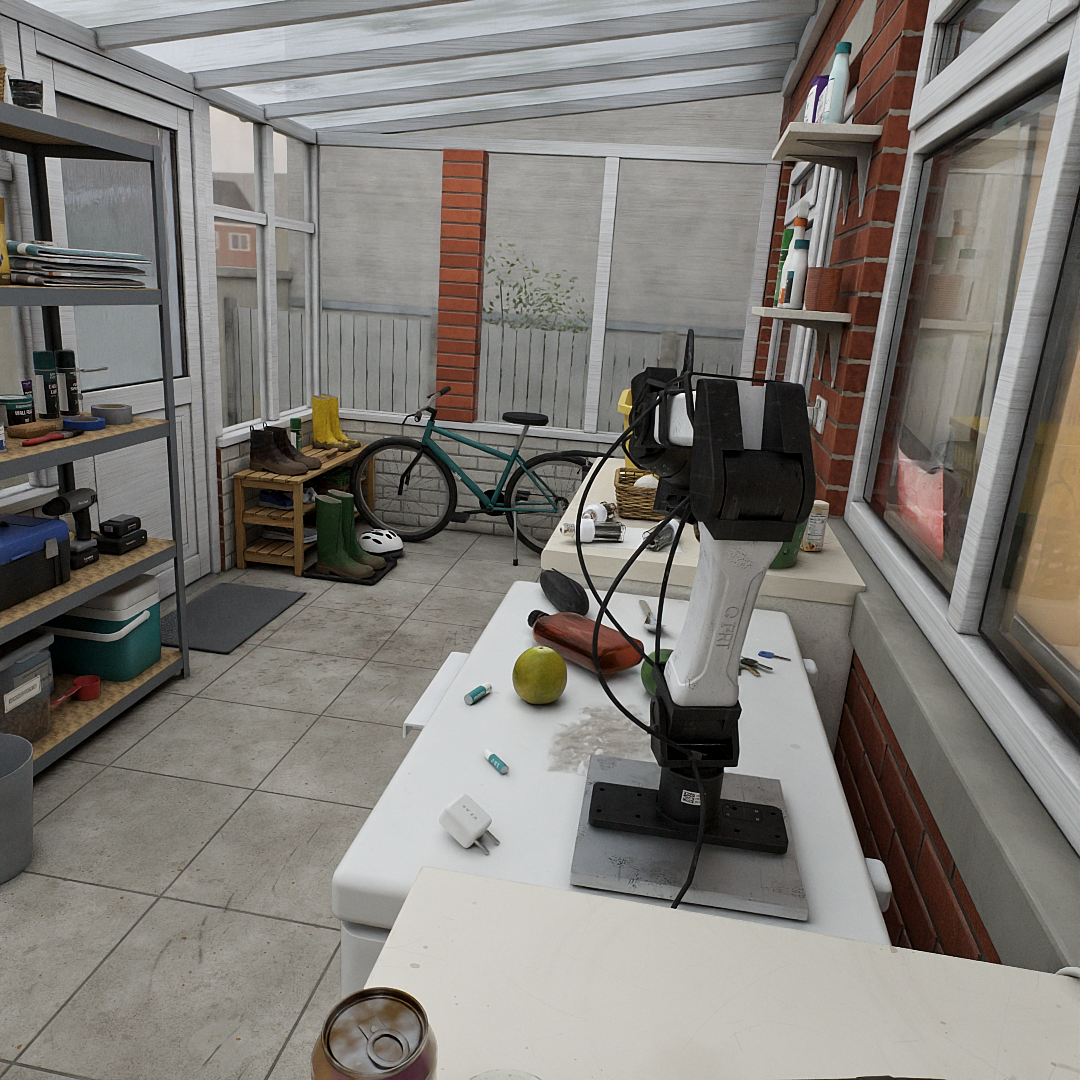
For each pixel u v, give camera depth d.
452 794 0.941
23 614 2.209
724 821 0.876
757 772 1.026
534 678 1.124
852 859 0.876
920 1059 0.586
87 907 1.911
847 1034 0.602
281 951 1.824
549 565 1.648
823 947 0.683
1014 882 0.796
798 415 0.730
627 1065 0.567
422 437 4.882
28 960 1.757
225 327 6.741
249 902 1.959
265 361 4.357
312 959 1.808
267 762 2.520
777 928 0.700
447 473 4.502
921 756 1.098
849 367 1.985
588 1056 0.571
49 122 2.100
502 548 4.728
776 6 3.015
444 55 3.245
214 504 3.943
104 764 2.457
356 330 6.611
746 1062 0.575
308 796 2.370
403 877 0.805
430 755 1.016
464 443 4.421
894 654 1.285
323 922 1.913
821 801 0.975
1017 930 0.780
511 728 1.090
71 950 1.789
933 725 1.072
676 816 0.858
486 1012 0.601
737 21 3.050
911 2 1.771
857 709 1.526
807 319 2.006
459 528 4.994
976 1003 0.637
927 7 1.768
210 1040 1.603
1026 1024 0.621
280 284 7.572
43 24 2.634
